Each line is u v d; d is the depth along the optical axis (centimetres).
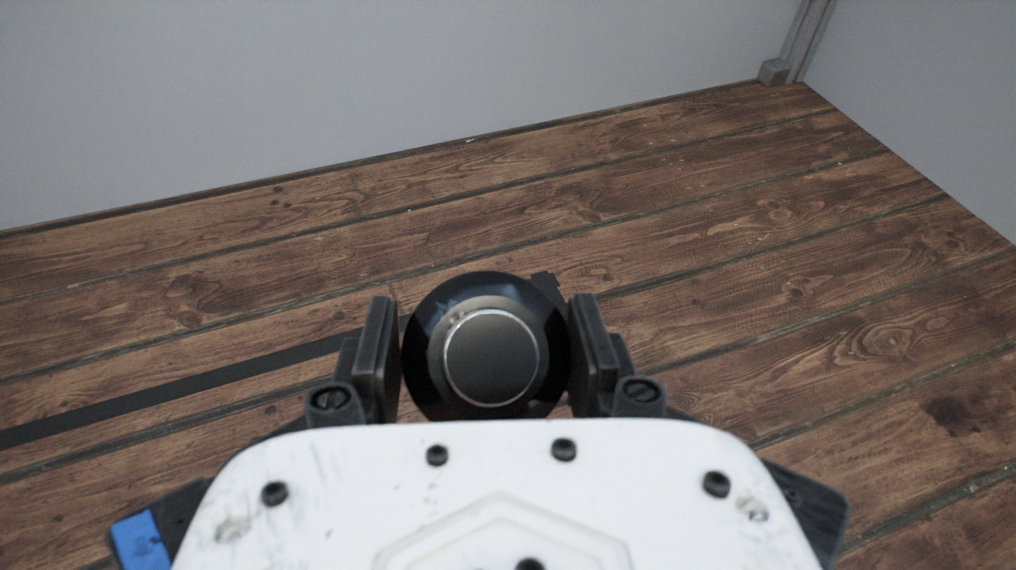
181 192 68.5
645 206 71.1
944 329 61.3
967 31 68.5
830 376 57.0
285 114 66.8
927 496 49.9
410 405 53.0
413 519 10.0
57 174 62.2
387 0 62.5
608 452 11.5
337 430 11.8
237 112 64.6
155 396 52.5
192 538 10.0
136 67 58.1
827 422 53.9
